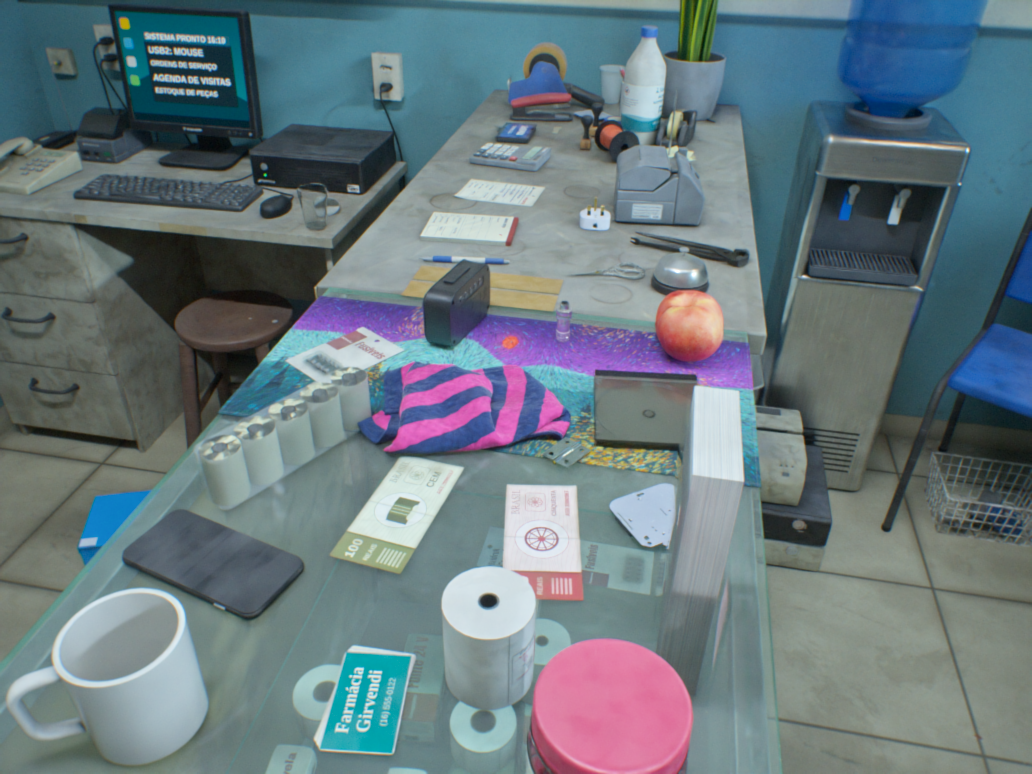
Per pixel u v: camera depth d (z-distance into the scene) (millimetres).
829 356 2037
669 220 1379
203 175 2152
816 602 1932
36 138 2425
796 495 1925
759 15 1948
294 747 889
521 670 590
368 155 2042
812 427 2160
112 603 570
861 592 1961
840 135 1760
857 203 1925
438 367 928
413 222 1385
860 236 1966
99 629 571
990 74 1921
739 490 498
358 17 2135
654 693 466
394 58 2136
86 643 564
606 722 450
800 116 2054
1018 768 1588
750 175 2158
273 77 2269
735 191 1538
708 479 498
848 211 1905
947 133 1778
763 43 1980
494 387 945
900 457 2405
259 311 2137
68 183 2086
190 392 2113
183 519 754
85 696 514
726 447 521
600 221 1358
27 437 2418
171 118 2180
